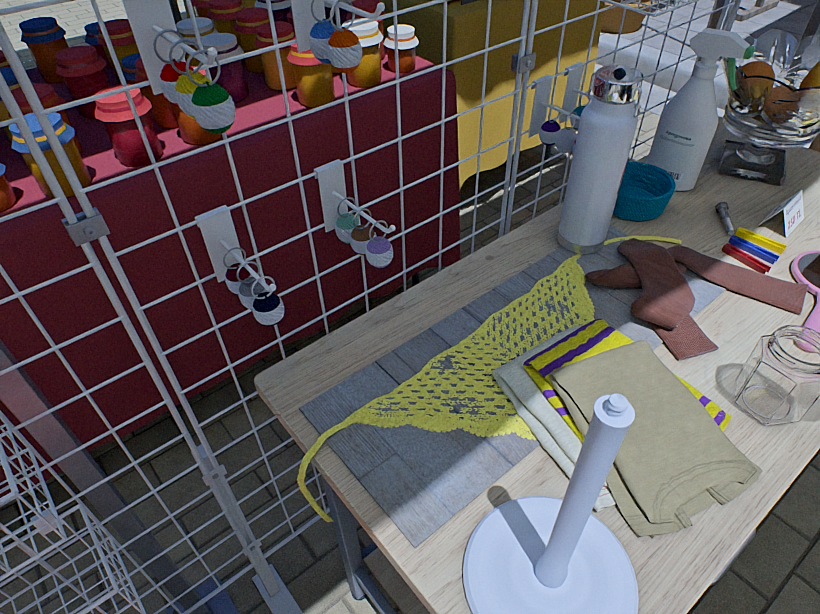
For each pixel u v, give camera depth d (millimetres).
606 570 525
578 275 832
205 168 1091
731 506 581
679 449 609
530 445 632
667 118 932
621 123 721
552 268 847
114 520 856
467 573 527
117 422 1264
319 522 1353
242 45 1347
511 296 804
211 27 1280
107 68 1420
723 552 547
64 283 1028
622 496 580
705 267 827
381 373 708
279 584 1243
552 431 625
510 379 672
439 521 571
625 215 928
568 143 855
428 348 737
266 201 1214
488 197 2336
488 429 646
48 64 1324
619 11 3194
